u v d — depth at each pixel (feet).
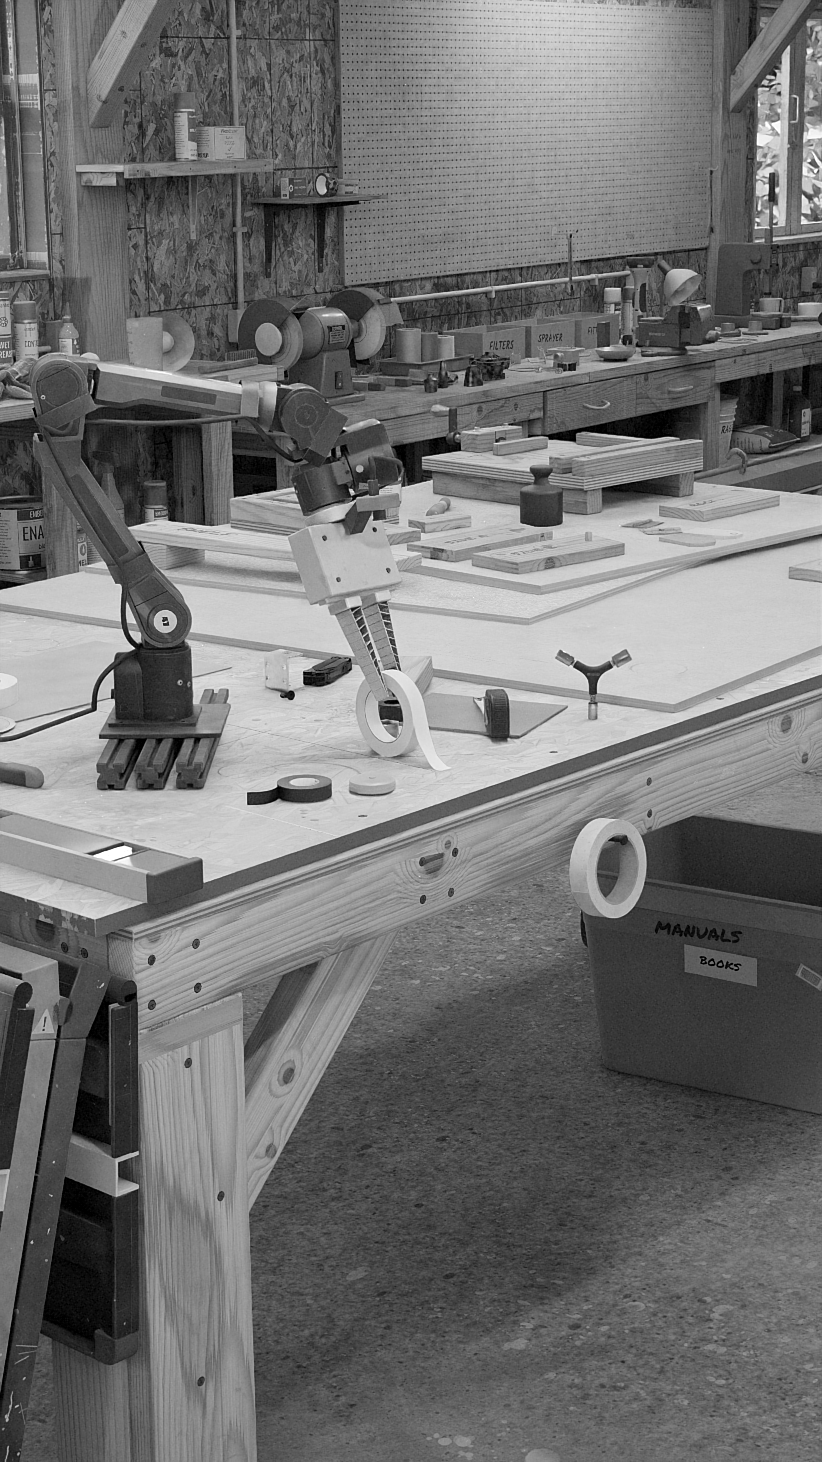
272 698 10.022
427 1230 12.291
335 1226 12.349
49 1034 7.263
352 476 9.052
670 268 31.186
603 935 13.998
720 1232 12.226
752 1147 13.211
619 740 9.291
